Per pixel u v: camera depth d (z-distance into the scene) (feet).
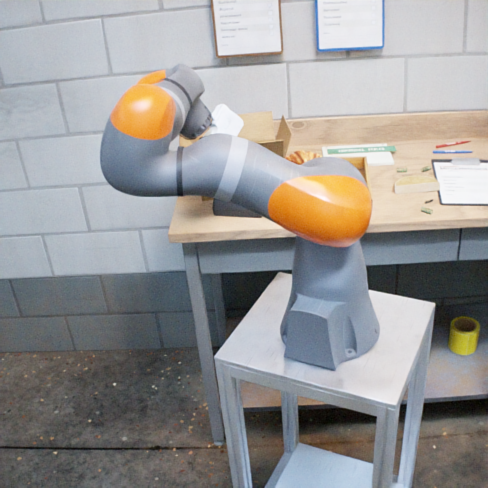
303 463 6.320
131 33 6.913
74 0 6.725
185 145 6.445
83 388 8.702
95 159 7.744
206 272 6.304
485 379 7.305
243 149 4.130
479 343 7.863
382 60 6.989
